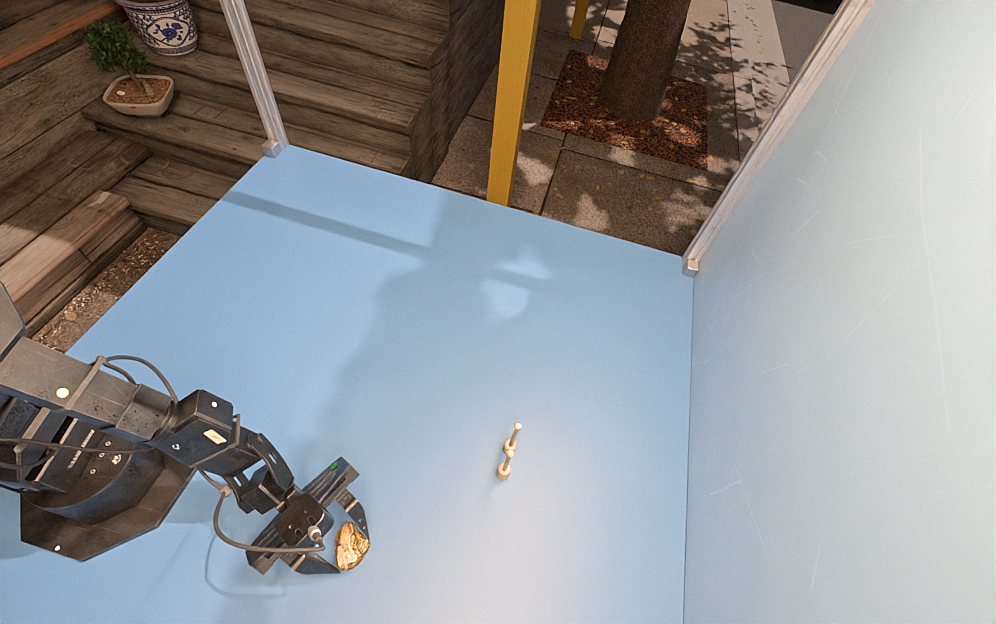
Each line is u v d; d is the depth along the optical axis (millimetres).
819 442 473
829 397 478
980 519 301
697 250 1015
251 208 979
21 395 376
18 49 1583
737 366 702
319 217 990
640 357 891
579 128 2766
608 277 1001
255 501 530
